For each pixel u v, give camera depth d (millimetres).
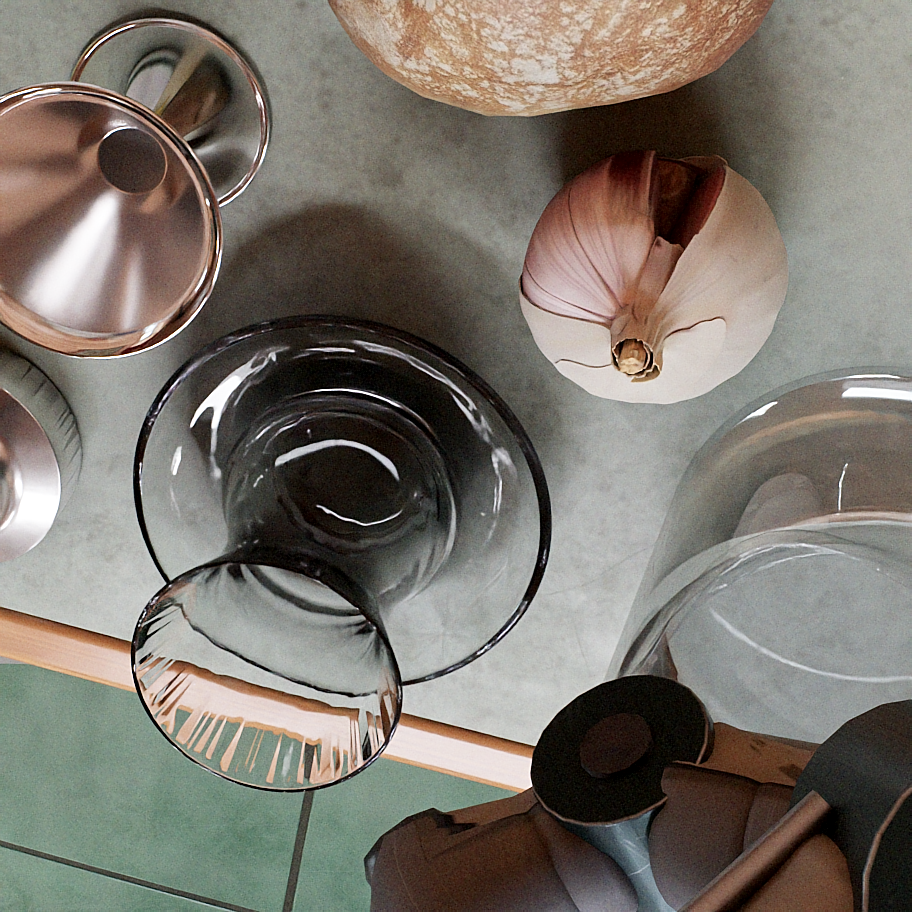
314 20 495
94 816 1813
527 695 574
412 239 517
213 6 497
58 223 481
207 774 1769
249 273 529
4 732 1787
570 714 167
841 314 507
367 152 508
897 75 477
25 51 511
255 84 502
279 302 531
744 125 489
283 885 1813
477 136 501
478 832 162
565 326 464
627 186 462
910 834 116
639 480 537
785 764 157
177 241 472
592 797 160
